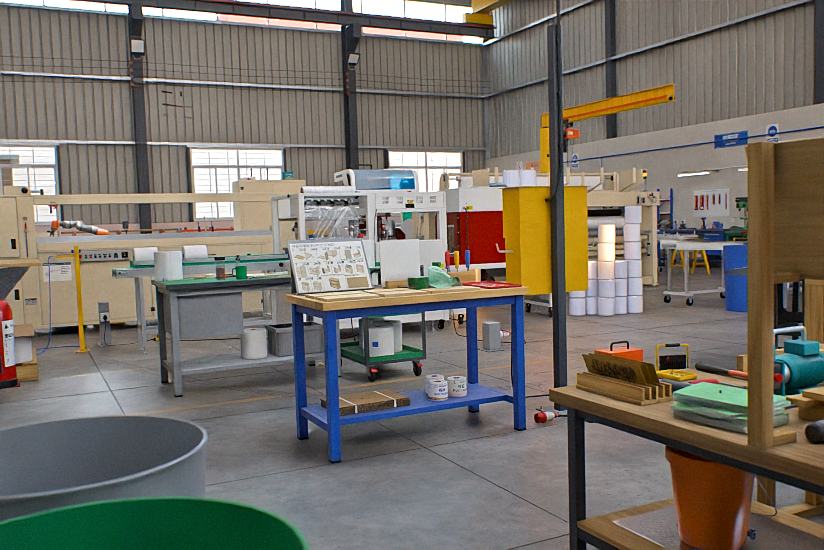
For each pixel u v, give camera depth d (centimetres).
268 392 556.9
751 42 1642.1
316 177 2330.3
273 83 2257.5
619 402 230.8
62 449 163.0
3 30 1945.8
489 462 379.1
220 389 572.7
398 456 393.6
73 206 2037.8
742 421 194.2
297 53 2284.7
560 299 468.3
